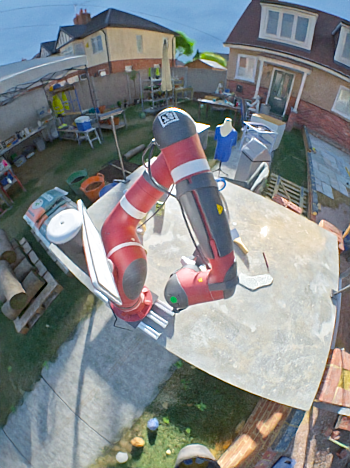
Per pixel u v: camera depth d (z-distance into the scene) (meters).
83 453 0.621
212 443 0.780
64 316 1.516
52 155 3.858
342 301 1.482
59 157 3.718
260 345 0.657
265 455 0.427
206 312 0.775
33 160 3.867
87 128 3.472
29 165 3.698
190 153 0.320
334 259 0.907
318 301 0.751
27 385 0.965
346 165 3.782
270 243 1.006
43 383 1.033
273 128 3.177
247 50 4.046
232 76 5.296
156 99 4.981
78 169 3.201
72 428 0.790
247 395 1.051
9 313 1.168
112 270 0.457
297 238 1.025
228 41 4.001
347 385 0.423
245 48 3.877
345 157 4.260
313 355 0.576
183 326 0.737
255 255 0.958
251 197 1.264
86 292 1.691
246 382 0.557
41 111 3.691
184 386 1.160
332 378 0.482
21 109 3.226
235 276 0.370
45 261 1.904
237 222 1.110
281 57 3.436
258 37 3.417
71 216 0.291
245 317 0.749
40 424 0.721
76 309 1.569
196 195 0.337
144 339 1.431
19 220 2.379
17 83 1.467
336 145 4.713
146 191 0.529
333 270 0.858
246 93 5.611
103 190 2.322
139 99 7.400
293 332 0.672
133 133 4.230
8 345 1.188
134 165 3.123
